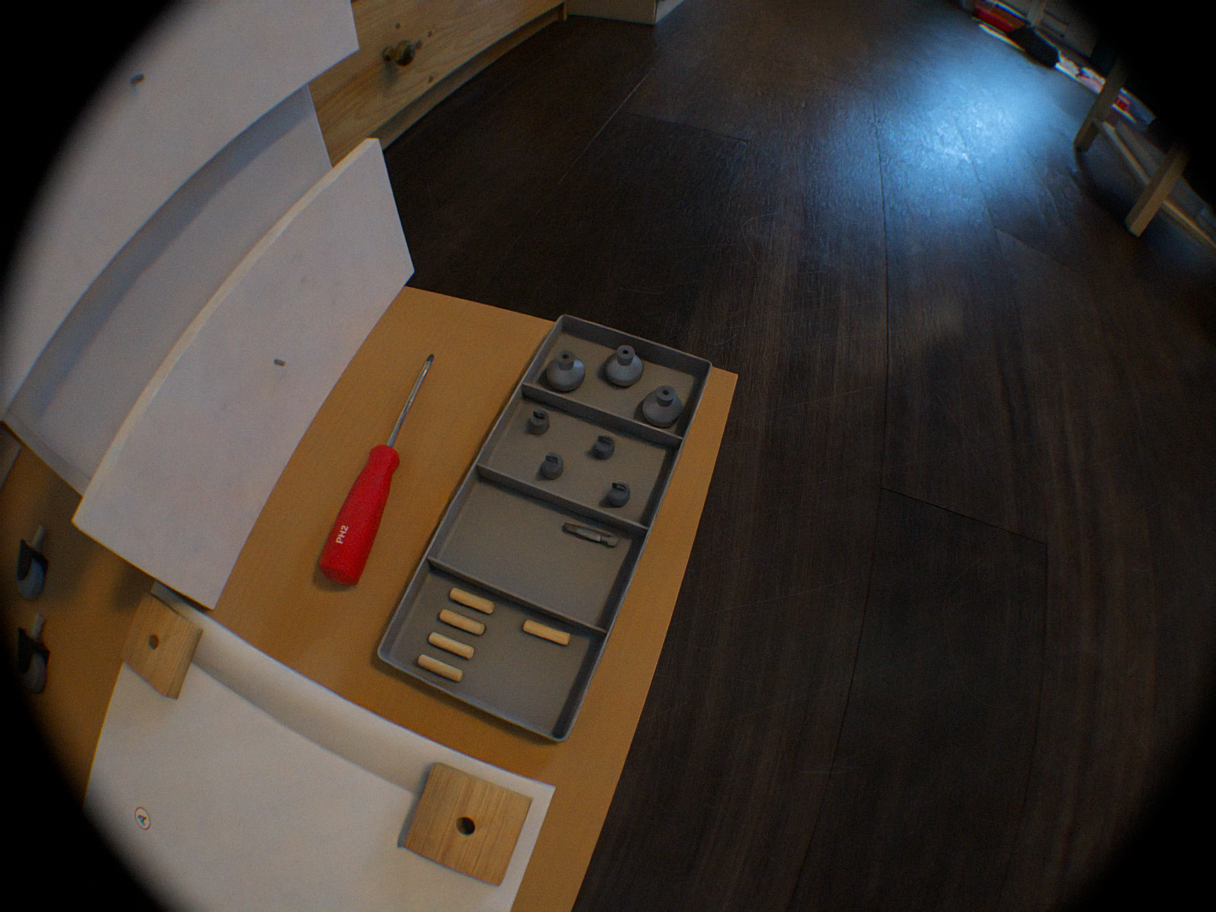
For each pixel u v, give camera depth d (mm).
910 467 447
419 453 416
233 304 296
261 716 296
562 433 429
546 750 323
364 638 347
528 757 320
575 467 416
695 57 835
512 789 296
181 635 298
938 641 375
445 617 349
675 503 411
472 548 381
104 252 182
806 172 654
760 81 802
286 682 310
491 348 468
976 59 1216
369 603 359
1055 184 800
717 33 925
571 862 288
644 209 582
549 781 314
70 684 283
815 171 659
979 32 1542
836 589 393
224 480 331
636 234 560
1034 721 341
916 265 582
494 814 274
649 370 463
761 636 374
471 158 620
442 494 402
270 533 375
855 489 434
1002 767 324
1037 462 462
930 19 1429
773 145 682
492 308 489
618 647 359
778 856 299
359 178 373
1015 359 527
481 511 395
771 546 407
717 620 378
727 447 444
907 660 368
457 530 387
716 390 462
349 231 389
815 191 633
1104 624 382
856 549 409
